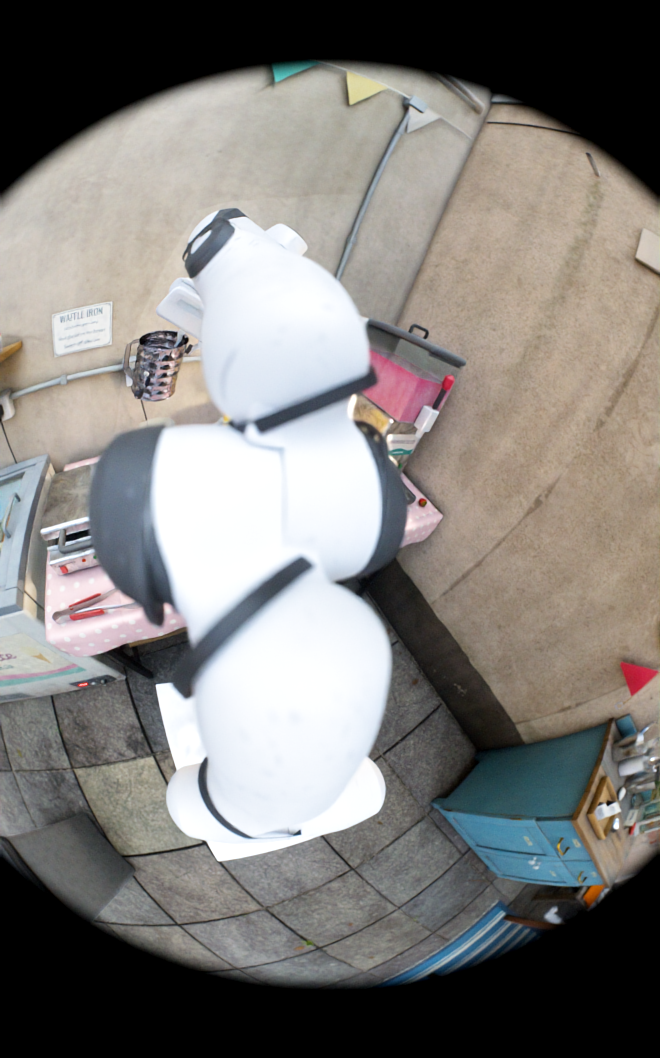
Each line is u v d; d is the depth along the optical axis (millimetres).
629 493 436
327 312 95
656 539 368
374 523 161
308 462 138
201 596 106
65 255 193
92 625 405
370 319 705
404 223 554
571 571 638
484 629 971
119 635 461
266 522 124
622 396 380
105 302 395
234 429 135
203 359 113
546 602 726
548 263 365
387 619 1512
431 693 1245
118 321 467
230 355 99
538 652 757
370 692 90
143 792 544
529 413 660
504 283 531
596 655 546
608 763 291
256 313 89
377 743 1005
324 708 79
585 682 570
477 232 480
